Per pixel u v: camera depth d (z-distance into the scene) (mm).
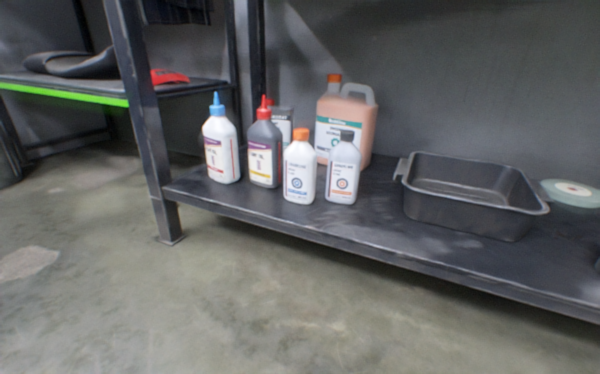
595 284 519
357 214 709
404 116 1081
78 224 977
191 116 1501
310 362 577
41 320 642
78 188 1210
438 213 653
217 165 816
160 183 805
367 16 997
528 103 916
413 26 955
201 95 1421
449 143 1056
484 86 944
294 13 1090
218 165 813
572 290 503
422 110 1048
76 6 1468
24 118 1417
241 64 1265
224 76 1324
